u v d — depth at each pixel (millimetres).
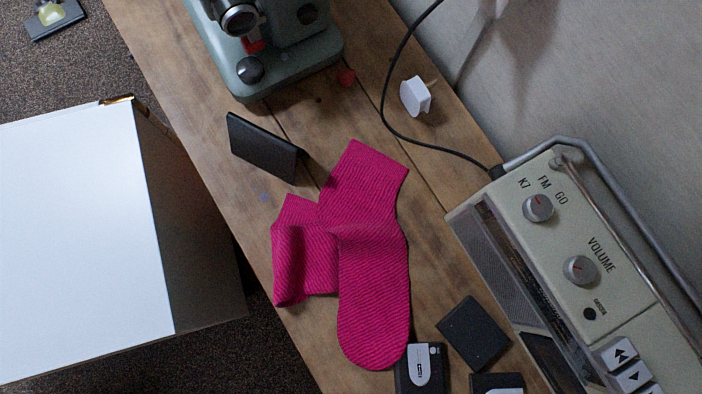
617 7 340
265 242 565
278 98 611
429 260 562
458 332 528
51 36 1427
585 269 373
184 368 1201
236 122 518
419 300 551
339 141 598
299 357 1212
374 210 571
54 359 633
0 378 626
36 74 1395
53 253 667
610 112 403
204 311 807
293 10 507
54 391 1183
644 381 356
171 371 1199
